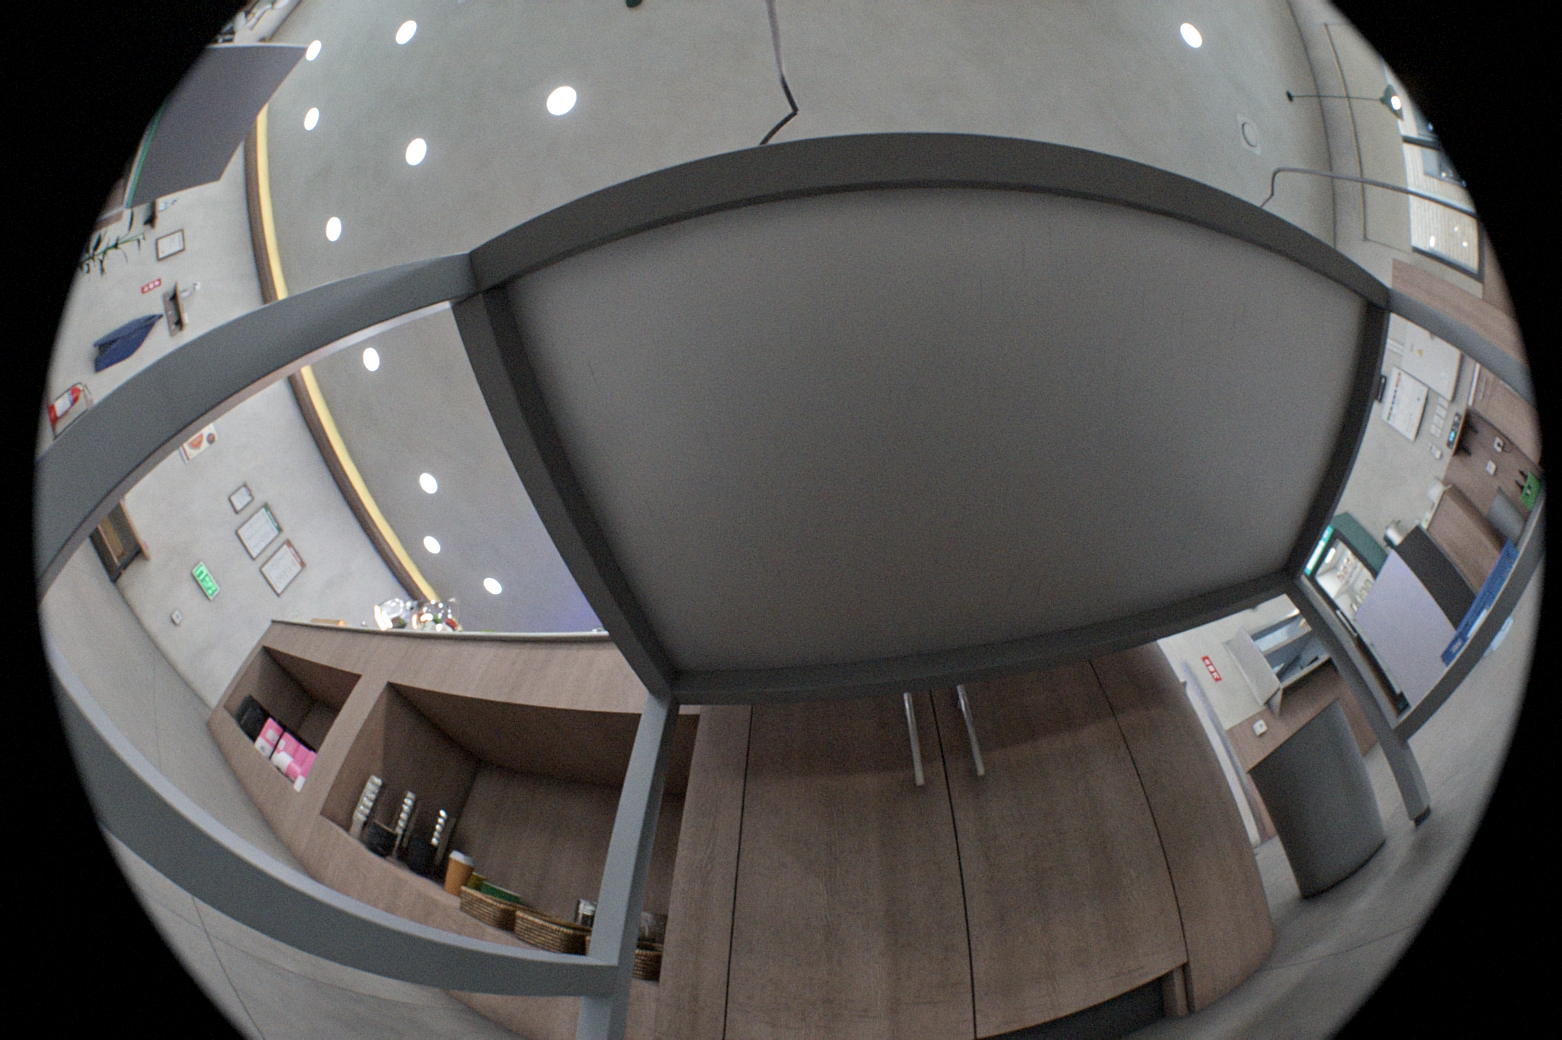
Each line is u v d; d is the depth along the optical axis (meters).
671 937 0.405
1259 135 0.822
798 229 0.307
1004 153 0.220
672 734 0.608
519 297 0.335
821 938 0.393
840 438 0.424
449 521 3.168
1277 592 0.503
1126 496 0.446
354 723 0.743
